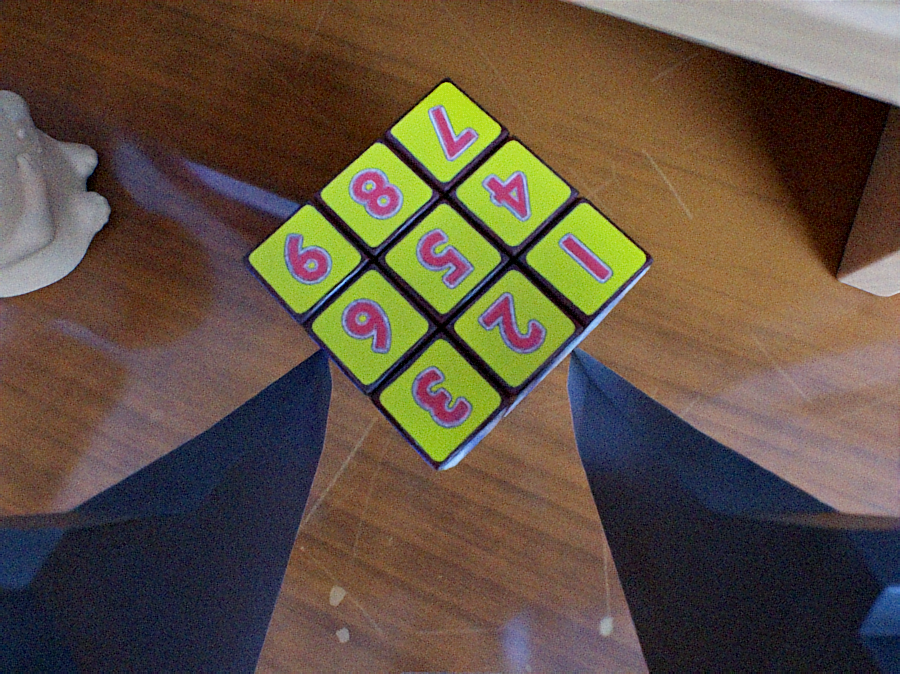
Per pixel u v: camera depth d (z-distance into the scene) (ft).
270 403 0.331
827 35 0.267
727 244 0.536
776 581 0.198
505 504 0.500
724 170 0.552
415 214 0.361
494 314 0.343
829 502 0.484
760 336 0.516
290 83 0.603
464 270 0.350
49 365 0.554
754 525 0.207
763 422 0.501
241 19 0.624
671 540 0.270
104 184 0.592
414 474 0.510
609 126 0.569
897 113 0.529
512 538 0.494
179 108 0.605
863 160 0.545
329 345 0.346
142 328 0.556
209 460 0.275
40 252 0.524
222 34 0.621
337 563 0.499
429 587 0.490
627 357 0.520
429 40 0.603
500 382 0.336
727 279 0.529
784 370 0.509
